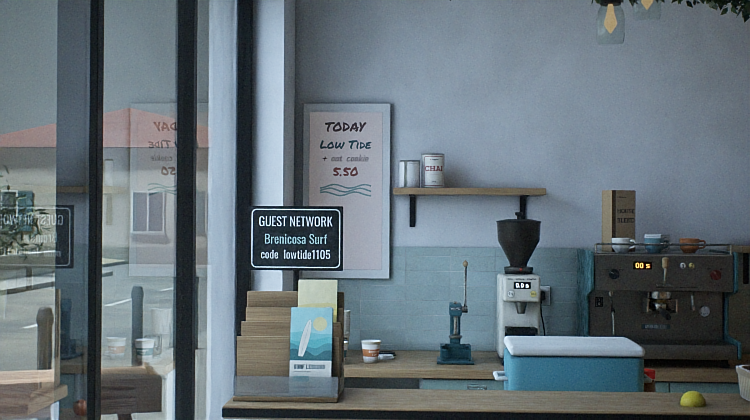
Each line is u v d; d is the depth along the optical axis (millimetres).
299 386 2617
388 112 4865
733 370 4287
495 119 4876
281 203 4516
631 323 4554
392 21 4902
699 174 4832
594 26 4859
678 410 2521
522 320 4491
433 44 4892
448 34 4889
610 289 4411
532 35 4872
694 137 4835
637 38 4850
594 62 4858
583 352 2917
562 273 4849
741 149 4825
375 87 4903
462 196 4880
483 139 4878
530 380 2923
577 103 4860
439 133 4888
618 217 4604
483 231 4875
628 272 4408
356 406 2548
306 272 4876
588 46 4860
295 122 4918
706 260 4393
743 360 4595
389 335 4882
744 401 2652
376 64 4903
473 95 4882
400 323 4881
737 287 4377
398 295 4882
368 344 4427
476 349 4864
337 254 2874
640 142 4846
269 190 4519
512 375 2935
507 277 4403
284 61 4543
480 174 4877
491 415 2517
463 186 4881
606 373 2913
